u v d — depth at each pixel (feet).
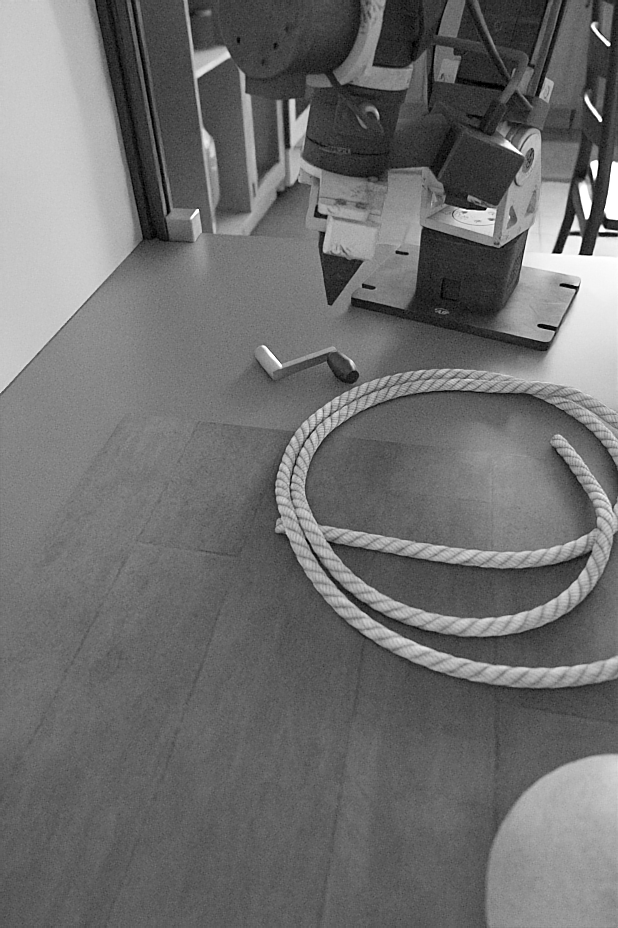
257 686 1.064
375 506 1.356
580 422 1.546
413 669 1.079
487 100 1.553
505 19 1.511
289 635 1.133
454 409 1.596
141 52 2.027
